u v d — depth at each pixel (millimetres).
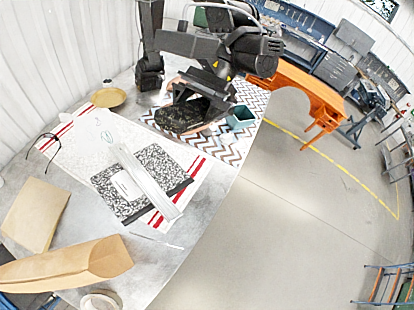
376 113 1232
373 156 1974
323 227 1319
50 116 634
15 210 420
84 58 590
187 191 524
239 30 189
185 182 526
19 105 461
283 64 1411
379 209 1424
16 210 420
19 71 390
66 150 559
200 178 549
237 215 1370
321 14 1906
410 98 1489
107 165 545
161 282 385
